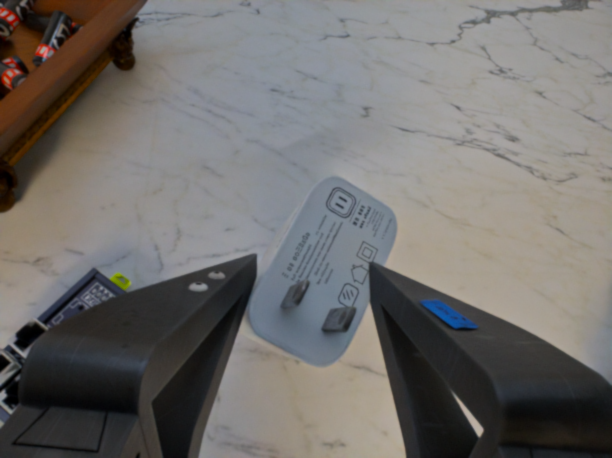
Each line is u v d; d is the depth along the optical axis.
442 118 0.356
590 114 0.382
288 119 0.335
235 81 0.357
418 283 0.106
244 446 0.195
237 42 0.392
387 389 0.217
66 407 0.057
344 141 0.326
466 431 0.088
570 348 0.242
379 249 0.133
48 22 0.302
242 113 0.333
